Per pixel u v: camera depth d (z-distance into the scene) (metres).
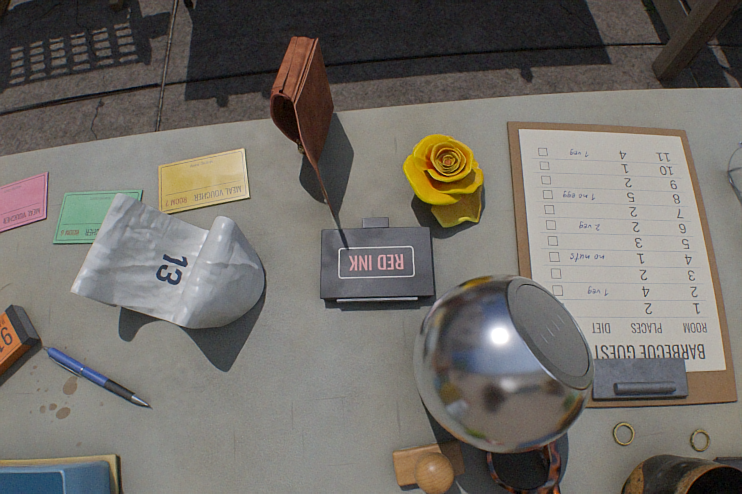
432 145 0.434
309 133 0.427
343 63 1.453
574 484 0.370
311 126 0.427
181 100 1.421
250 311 0.431
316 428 0.394
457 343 0.249
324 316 0.427
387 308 0.428
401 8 1.519
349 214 0.462
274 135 0.497
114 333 0.428
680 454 0.372
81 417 0.401
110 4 1.545
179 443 0.392
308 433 0.393
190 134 0.502
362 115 0.502
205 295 0.369
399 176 0.475
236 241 0.396
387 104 1.383
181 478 0.382
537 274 0.429
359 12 1.519
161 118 1.401
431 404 0.267
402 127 0.495
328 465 0.383
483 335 0.242
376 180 0.474
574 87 1.386
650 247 0.434
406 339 0.418
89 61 1.503
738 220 0.446
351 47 1.465
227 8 1.552
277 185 0.476
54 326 0.432
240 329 0.426
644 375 0.388
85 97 1.459
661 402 0.385
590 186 0.458
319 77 0.423
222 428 0.396
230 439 0.393
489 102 0.503
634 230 0.440
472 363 0.240
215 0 1.570
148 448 0.391
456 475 0.377
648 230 0.440
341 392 0.404
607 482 0.369
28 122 1.425
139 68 1.476
